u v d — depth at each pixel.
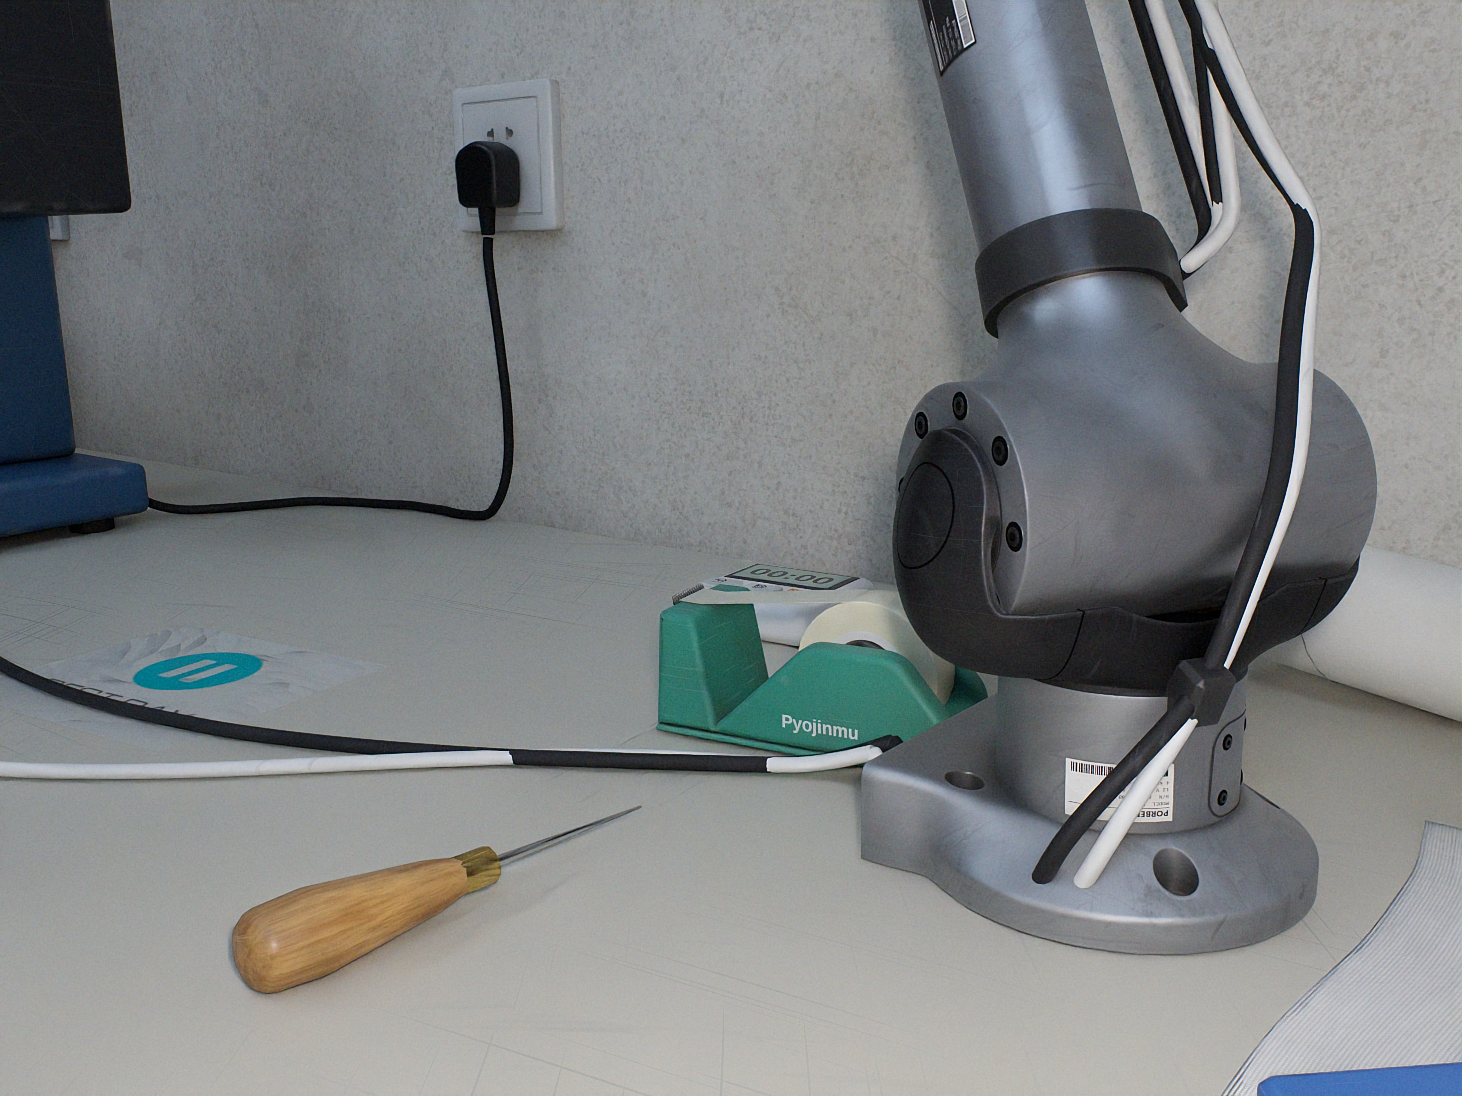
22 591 0.703
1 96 0.710
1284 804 0.420
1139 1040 0.300
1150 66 0.415
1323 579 0.353
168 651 0.596
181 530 0.846
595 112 0.786
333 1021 0.312
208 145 1.030
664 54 0.747
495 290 0.831
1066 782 0.353
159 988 0.327
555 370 0.843
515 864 0.388
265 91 0.974
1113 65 0.596
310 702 0.527
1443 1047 0.294
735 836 0.404
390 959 0.338
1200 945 0.333
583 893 0.371
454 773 0.455
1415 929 0.344
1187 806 0.349
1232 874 0.342
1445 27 0.516
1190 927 0.332
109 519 0.849
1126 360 0.341
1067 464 0.320
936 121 0.653
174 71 1.040
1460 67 0.515
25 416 0.856
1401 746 0.465
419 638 0.609
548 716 0.508
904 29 0.655
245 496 0.955
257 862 0.392
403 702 0.526
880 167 0.676
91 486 0.828
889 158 0.672
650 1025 0.308
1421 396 0.543
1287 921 0.344
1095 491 0.321
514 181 0.814
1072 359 0.343
